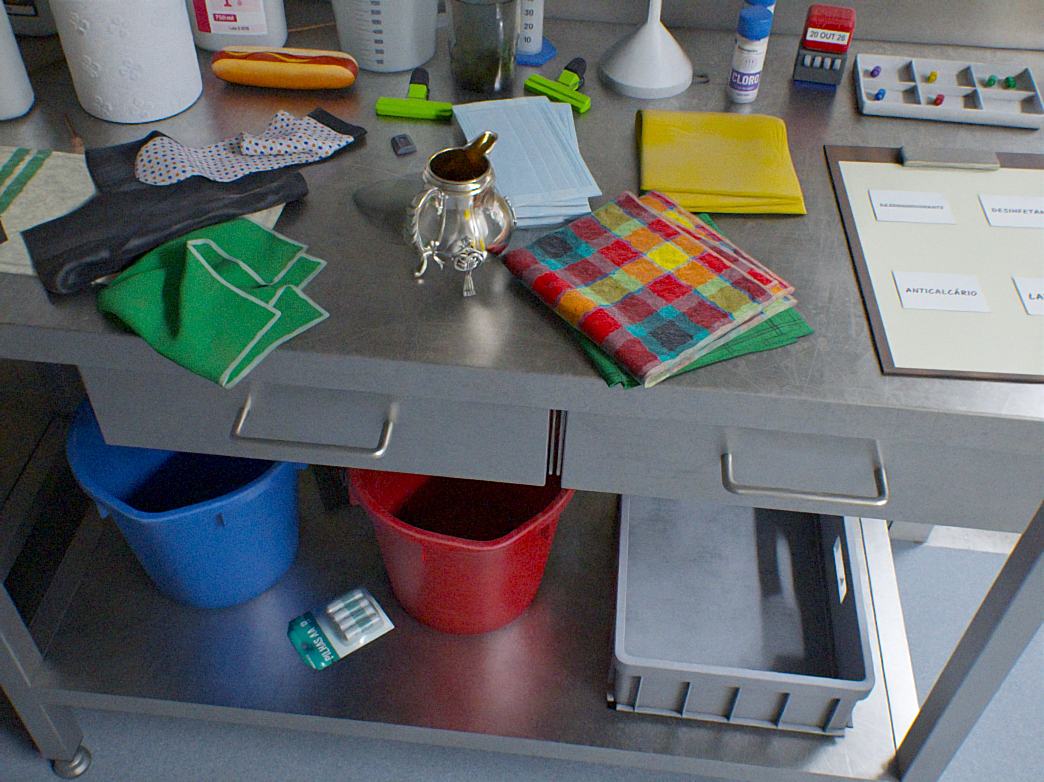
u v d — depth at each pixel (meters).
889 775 1.298
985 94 1.132
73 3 0.984
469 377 0.847
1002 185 1.024
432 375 0.850
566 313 0.859
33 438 1.706
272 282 0.900
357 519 1.545
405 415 0.930
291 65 1.097
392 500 1.457
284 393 0.927
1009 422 0.820
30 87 1.073
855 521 1.566
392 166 1.029
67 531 1.827
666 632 1.423
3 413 1.741
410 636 1.413
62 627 1.412
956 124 1.104
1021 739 1.606
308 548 1.508
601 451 0.936
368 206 0.982
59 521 1.841
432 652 1.398
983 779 1.561
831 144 1.074
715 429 0.902
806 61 1.126
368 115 1.091
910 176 1.031
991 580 1.803
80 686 1.354
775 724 1.325
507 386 0.849
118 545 1.505
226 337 0.846
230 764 1.547
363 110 1.097
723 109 1.116
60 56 1.155
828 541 1.486
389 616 1.434
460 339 0.861
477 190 0.843
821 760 1.309
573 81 1.120
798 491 0.894
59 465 1.694
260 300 0.872
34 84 1.114
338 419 0.943
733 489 0.896
